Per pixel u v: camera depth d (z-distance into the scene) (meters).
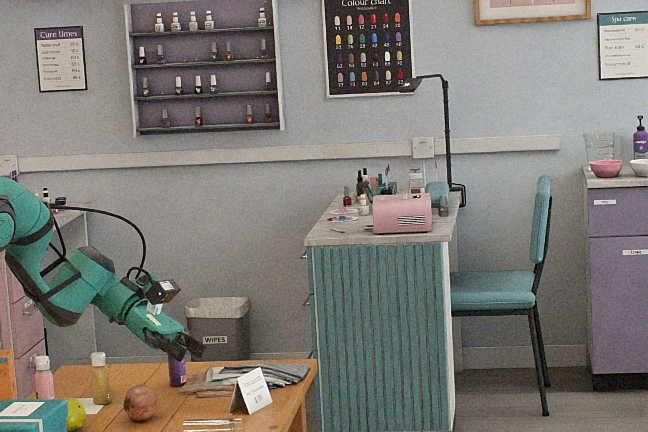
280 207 6.657
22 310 5.775
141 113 6.657
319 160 6.605
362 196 5.944
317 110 6.573
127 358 6.829
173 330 3.495
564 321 6.590
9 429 2.908
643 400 6.056
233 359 6.561
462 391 6.326
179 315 6.784
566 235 6.532
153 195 6.714
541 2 6.385
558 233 6.535
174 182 6.694
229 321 6.530
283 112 6.559
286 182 6.637
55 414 3.014
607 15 6.365
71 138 6.717
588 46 6.401
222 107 6.612
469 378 6.514
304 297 6.706
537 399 6.152
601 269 6.092
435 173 6.556
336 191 6.618
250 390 3.391
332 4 6.484
